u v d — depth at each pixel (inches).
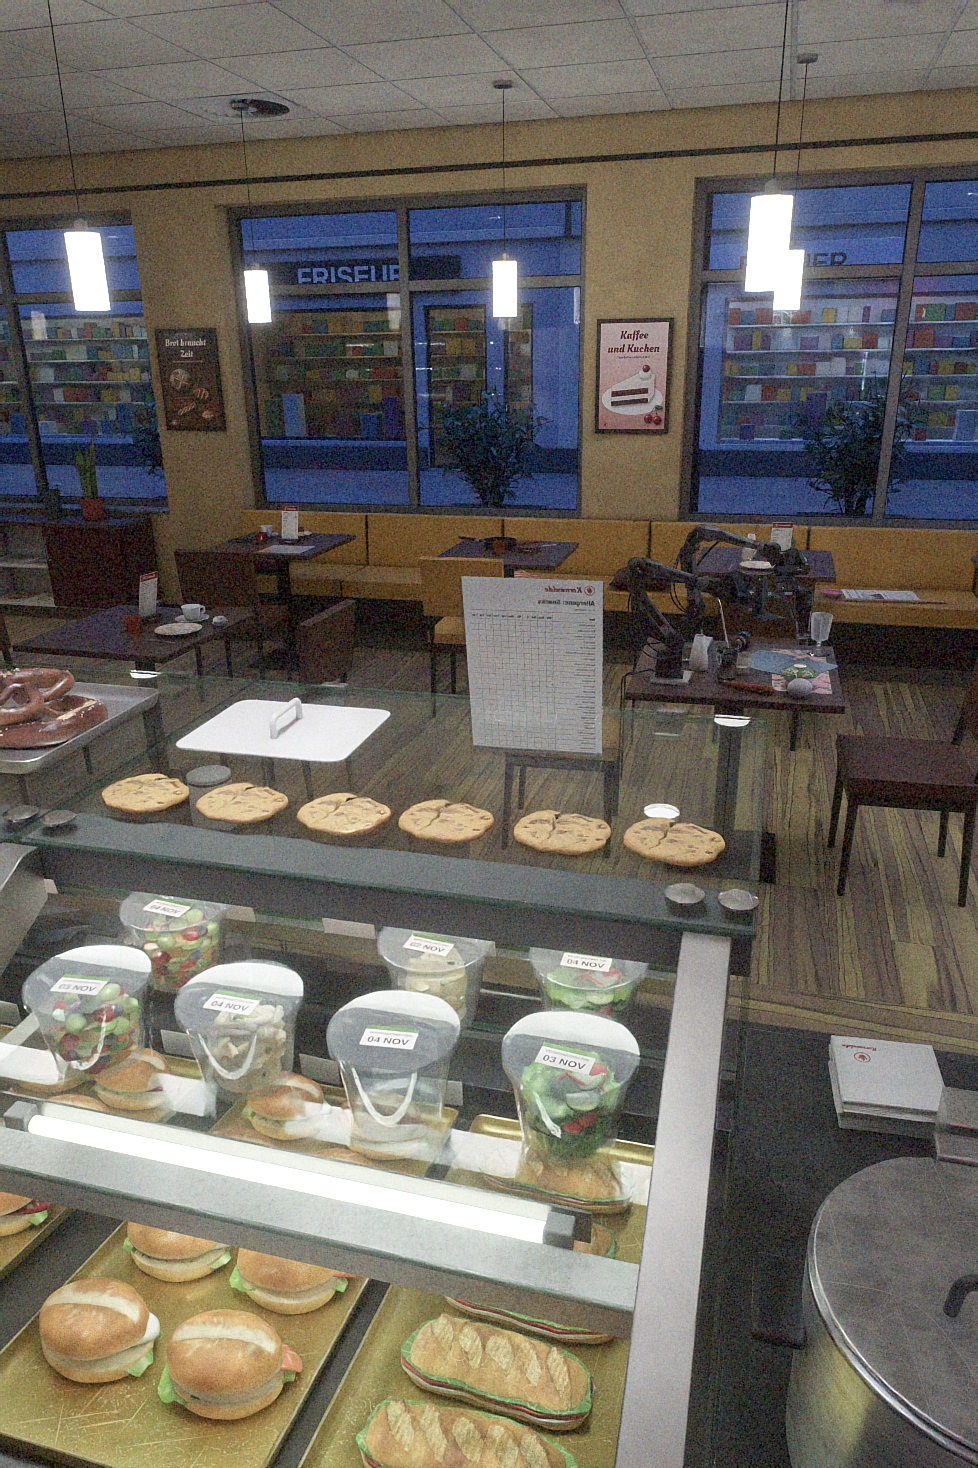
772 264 120.09
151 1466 34.10
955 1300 28.96
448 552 223.85
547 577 250.24
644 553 247.45
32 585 303.90
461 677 234.40
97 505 279.22
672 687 133.13
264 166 243.14
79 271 144.39
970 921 132.65
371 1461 33.66
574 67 182.65
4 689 47.65
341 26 157.47
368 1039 32.74
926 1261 30.99
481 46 169.02
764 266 120.31
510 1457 33.40
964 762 136.59
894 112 206.10
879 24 160.65
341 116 217.91
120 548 274.54
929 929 131.00
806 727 200.59
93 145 244.10
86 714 47.24
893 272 221.55
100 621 170.49
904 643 221.68
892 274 221.73
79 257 143.71
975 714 134.93
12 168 260.10
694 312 235.00
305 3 146.82
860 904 137.07
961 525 235.89
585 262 237.45
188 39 162.80
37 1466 33.92
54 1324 37.02
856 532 233.25
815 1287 30.50
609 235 228.30
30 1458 34.38
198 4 146.55
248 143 242.24
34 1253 43.91
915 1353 28.17
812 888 141.28
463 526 258.00
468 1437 34.11
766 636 182.36
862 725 201.18
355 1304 40.78
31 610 294.01
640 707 213.15
